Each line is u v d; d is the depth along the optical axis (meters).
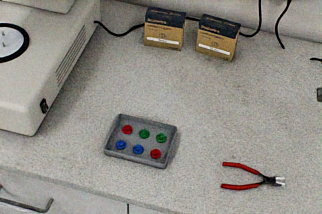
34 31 1.167
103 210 1.098
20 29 1.160
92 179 1.021
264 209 0.995
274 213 0.990
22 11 1.214
